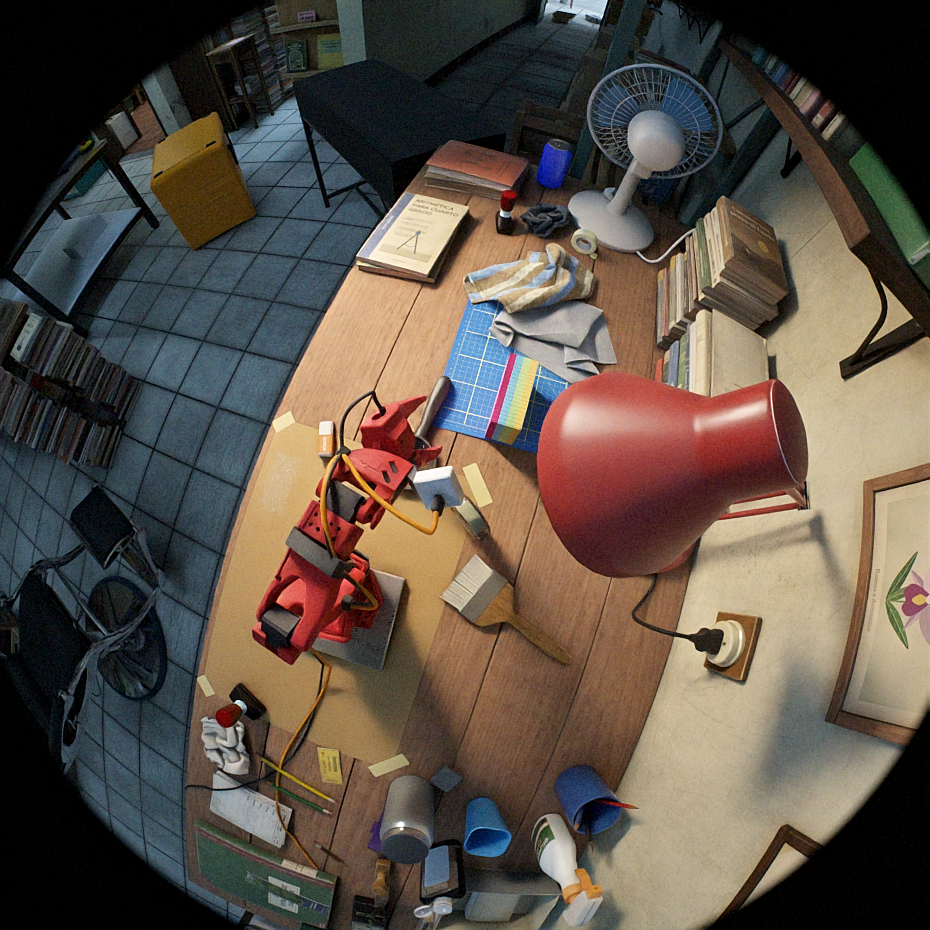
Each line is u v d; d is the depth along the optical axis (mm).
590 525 201
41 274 1252
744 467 148
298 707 491
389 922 383
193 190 1240
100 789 881
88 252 1301
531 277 653
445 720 510
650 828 366
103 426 1218
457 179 701
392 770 481
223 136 1185
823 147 149
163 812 941
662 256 699
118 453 1322
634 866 335
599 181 981
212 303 1518
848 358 317
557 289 630
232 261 1579
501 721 515
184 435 1374
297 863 405
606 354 658
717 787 308
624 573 216
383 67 949
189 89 1349
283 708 488
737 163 575
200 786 422
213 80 1329
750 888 150
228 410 1414
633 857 351
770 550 415
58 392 1084
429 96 885
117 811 864
